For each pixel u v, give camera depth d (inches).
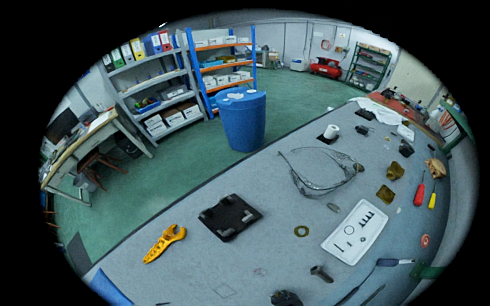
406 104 25.34
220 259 9.13
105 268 6.95
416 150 15.93
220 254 9.36
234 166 13.89
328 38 73.72
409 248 8.41
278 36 101.05
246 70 132.49
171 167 51.23
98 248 30.34
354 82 107.73
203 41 27.77
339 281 7.73
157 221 10.61
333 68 105.86
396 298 5.05
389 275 7.20
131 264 7.99
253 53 44.16
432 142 18.05
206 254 9.31
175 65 40.06
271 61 123.45
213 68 42.49
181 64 41.51
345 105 21.73
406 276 6.55
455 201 9.93
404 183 12.50
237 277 8.33
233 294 7.40
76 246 27.16
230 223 10.24
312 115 69.97
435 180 12.71
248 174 13.21
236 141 48.25
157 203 43.02
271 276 8.39
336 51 87.57
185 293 7.14
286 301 6.06
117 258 8.03
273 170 13.44
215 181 12.82
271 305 6.83
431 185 12.28
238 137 45.74
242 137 45.56
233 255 9.34
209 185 12.60
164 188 46.22
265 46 114.69
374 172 13.33
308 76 120.47
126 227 37.30
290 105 75.72
